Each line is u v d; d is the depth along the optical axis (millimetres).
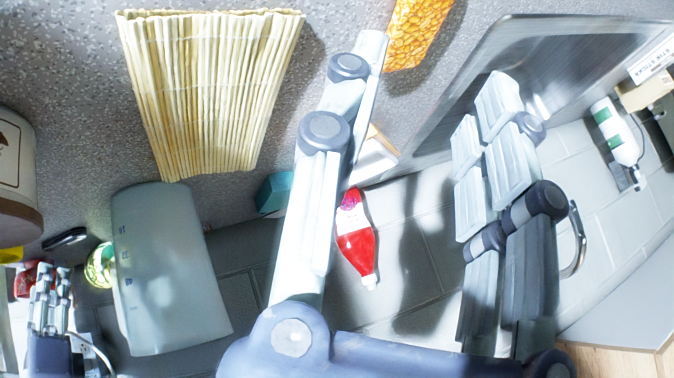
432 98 386
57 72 156
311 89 286
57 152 227
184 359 574
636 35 407
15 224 152
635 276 671
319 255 64
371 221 715
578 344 537
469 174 125
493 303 89
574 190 790
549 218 78
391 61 255
